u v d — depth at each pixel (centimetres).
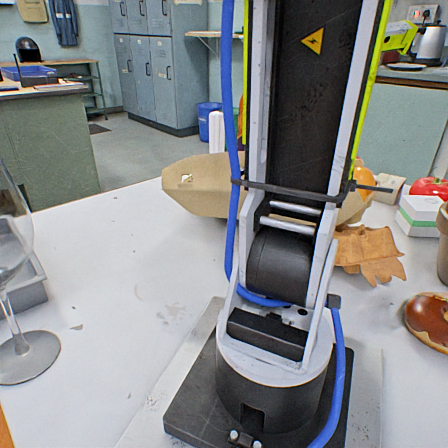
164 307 43.0
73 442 29.4
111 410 31.7
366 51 16.3
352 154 19.1
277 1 18.6
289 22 19.7
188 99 360.4
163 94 361.6
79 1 397.9
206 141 358.7
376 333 39.7
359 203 42.0
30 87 185.9
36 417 31.2
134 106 417.1
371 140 200.6
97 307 43.0
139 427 29.5
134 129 403.1
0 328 40.2
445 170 178.9
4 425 30.5
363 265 42.4
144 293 45.2
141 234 57.9
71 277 48.1
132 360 36.3
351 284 47.0
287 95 21.9
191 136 379.6
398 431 30.3
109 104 465.7
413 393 33.4
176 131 375.1
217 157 45.0
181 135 373.6
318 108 21.5
